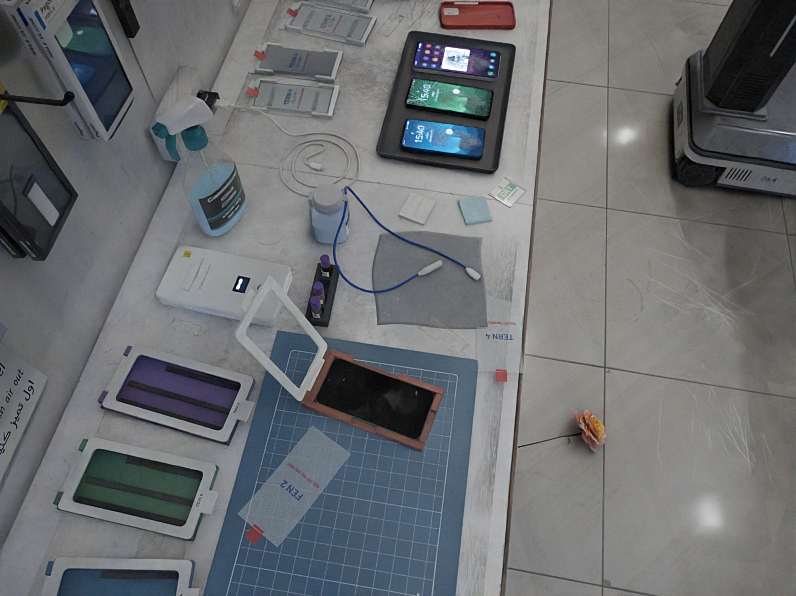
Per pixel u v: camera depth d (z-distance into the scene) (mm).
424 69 1189
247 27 1264
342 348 911
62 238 815
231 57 1219
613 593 1556
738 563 1593
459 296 958
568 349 1884
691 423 1774
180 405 866
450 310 947
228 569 764
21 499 816
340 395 860
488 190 1062
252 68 1202
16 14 603
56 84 677
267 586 755
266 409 865
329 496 808
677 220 2125
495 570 769
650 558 1597
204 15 1121
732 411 1793
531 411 1788
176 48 1038
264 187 1061
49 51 636
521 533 1624
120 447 822
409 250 1000
